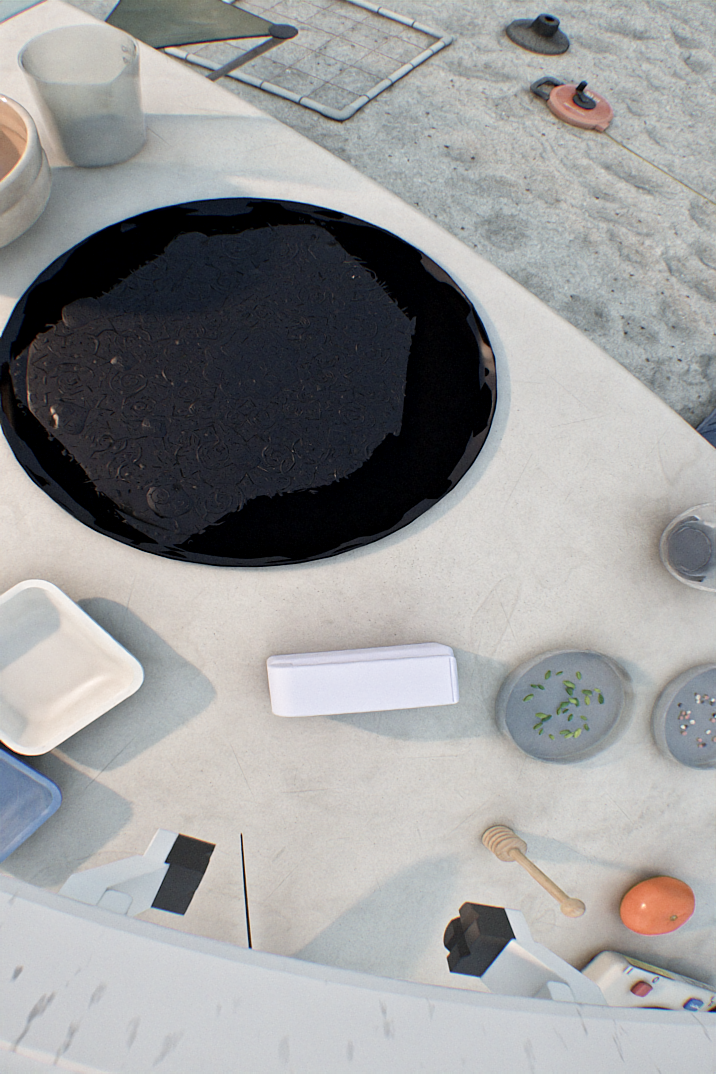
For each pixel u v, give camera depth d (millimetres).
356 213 413
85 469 364
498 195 1279
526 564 405
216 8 764
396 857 371
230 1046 74
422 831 375
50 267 368
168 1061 67
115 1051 67
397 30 1303
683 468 434
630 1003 350
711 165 1415
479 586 398
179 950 93
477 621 396
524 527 408
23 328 365
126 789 349
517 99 1331
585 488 418
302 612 378
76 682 350
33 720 338
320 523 383
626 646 412
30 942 83
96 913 97
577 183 1323
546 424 418
